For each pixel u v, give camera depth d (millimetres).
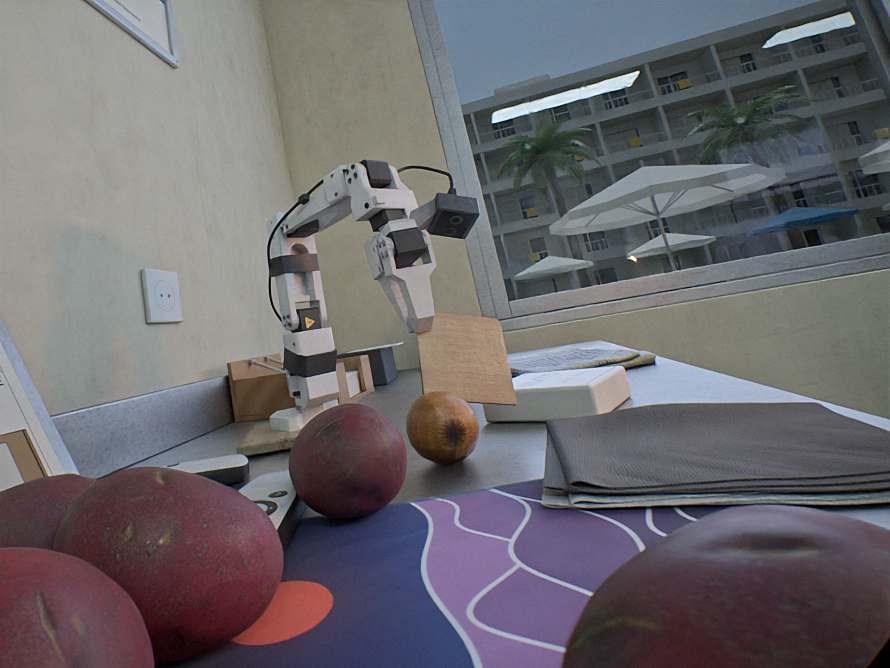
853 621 62
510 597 189
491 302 1330
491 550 229
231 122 1192
